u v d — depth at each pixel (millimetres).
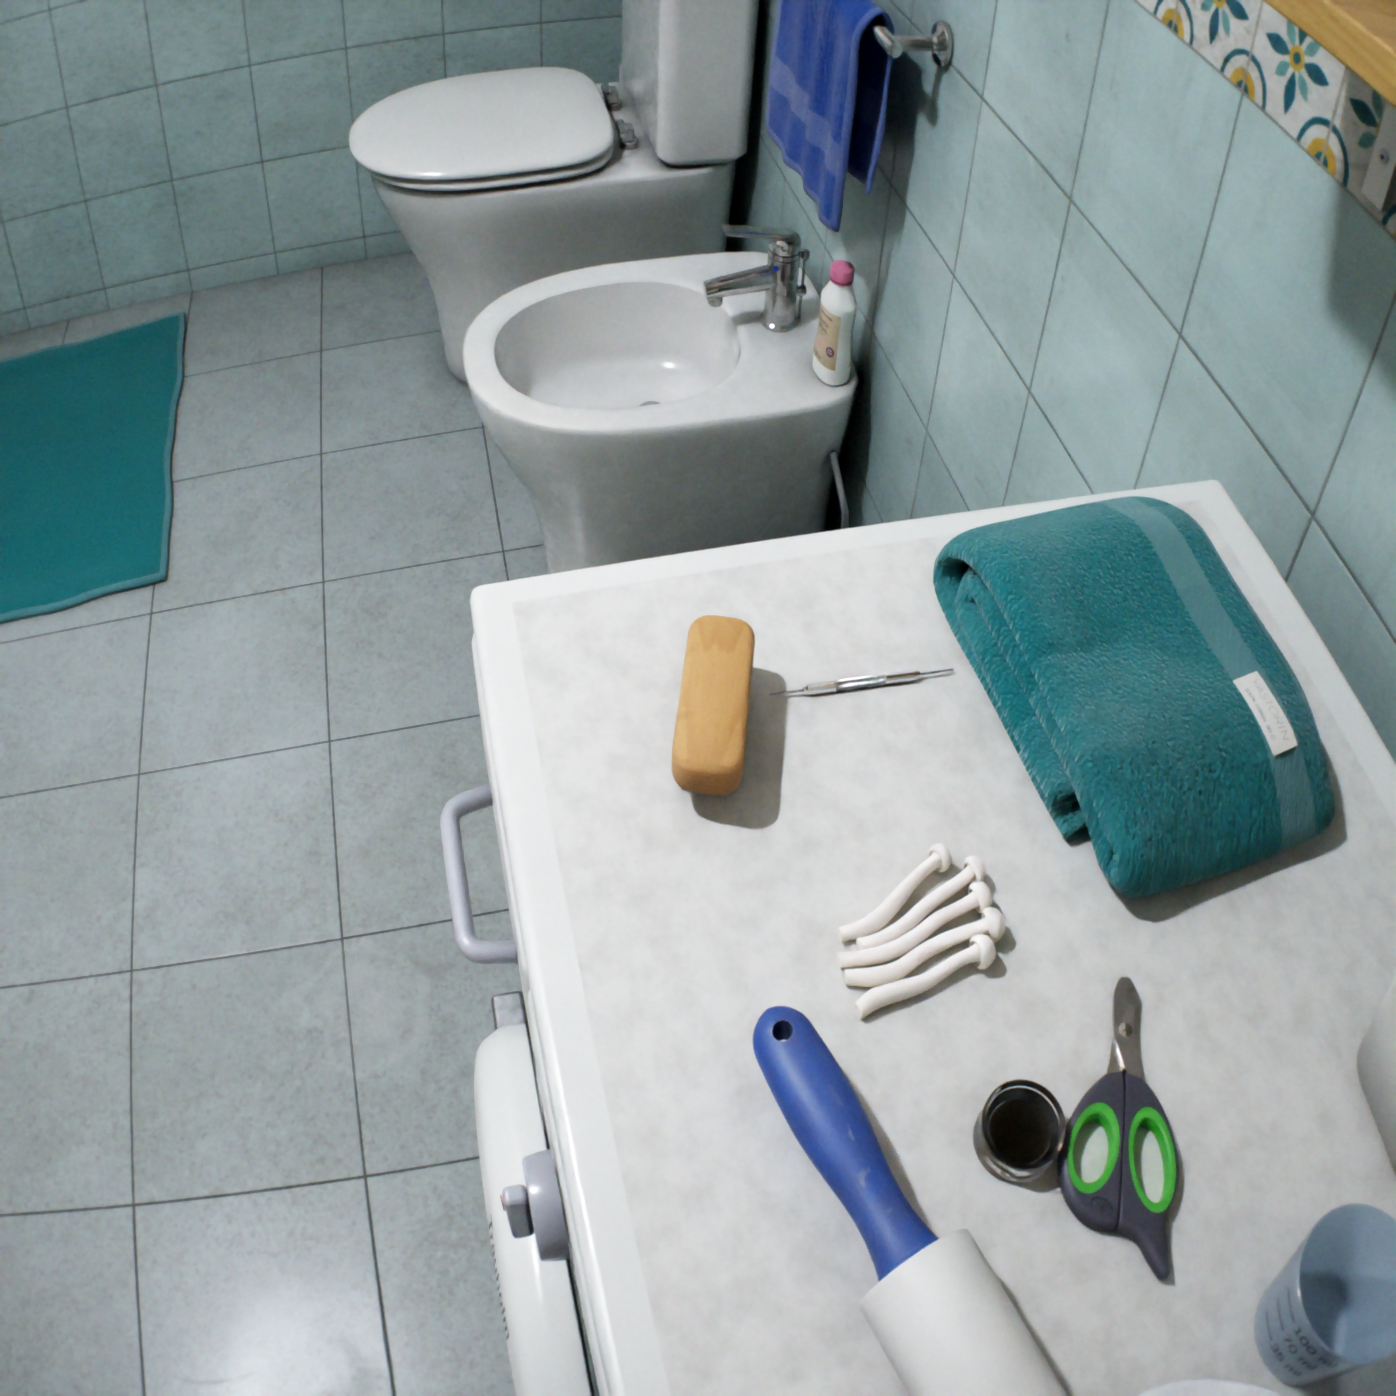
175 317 2357
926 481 1502
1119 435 1044
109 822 1600
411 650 1830
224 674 1781
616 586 713
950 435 1410
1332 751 660
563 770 630
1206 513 786
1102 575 658
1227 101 799
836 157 1382
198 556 1935
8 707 1714
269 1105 1367
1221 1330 454
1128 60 914
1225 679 623
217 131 2217
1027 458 1228
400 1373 1182
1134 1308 462
